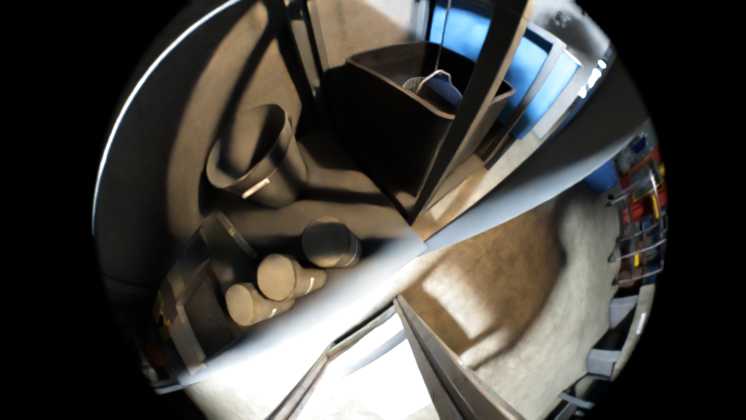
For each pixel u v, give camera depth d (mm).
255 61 299
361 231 522
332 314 444
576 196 811
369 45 482
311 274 367
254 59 291
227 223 505
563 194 813
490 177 837
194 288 415
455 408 65
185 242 532
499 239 730
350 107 733
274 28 240
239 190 338
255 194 387
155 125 152
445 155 291
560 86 249
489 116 411
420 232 748
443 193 675
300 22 241
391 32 461
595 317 467
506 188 150
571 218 755
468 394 72
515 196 144
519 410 336
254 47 256
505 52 91
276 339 407
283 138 349
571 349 437
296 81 461
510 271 678
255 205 553
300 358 562
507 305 626
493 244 723
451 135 247
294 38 280
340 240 314
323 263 300
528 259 691
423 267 700
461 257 710
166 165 271
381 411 306
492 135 942
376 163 719
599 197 816
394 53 454
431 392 98
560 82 238
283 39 293
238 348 376
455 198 797
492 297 645
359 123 627
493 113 412
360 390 339
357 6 297
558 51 140
